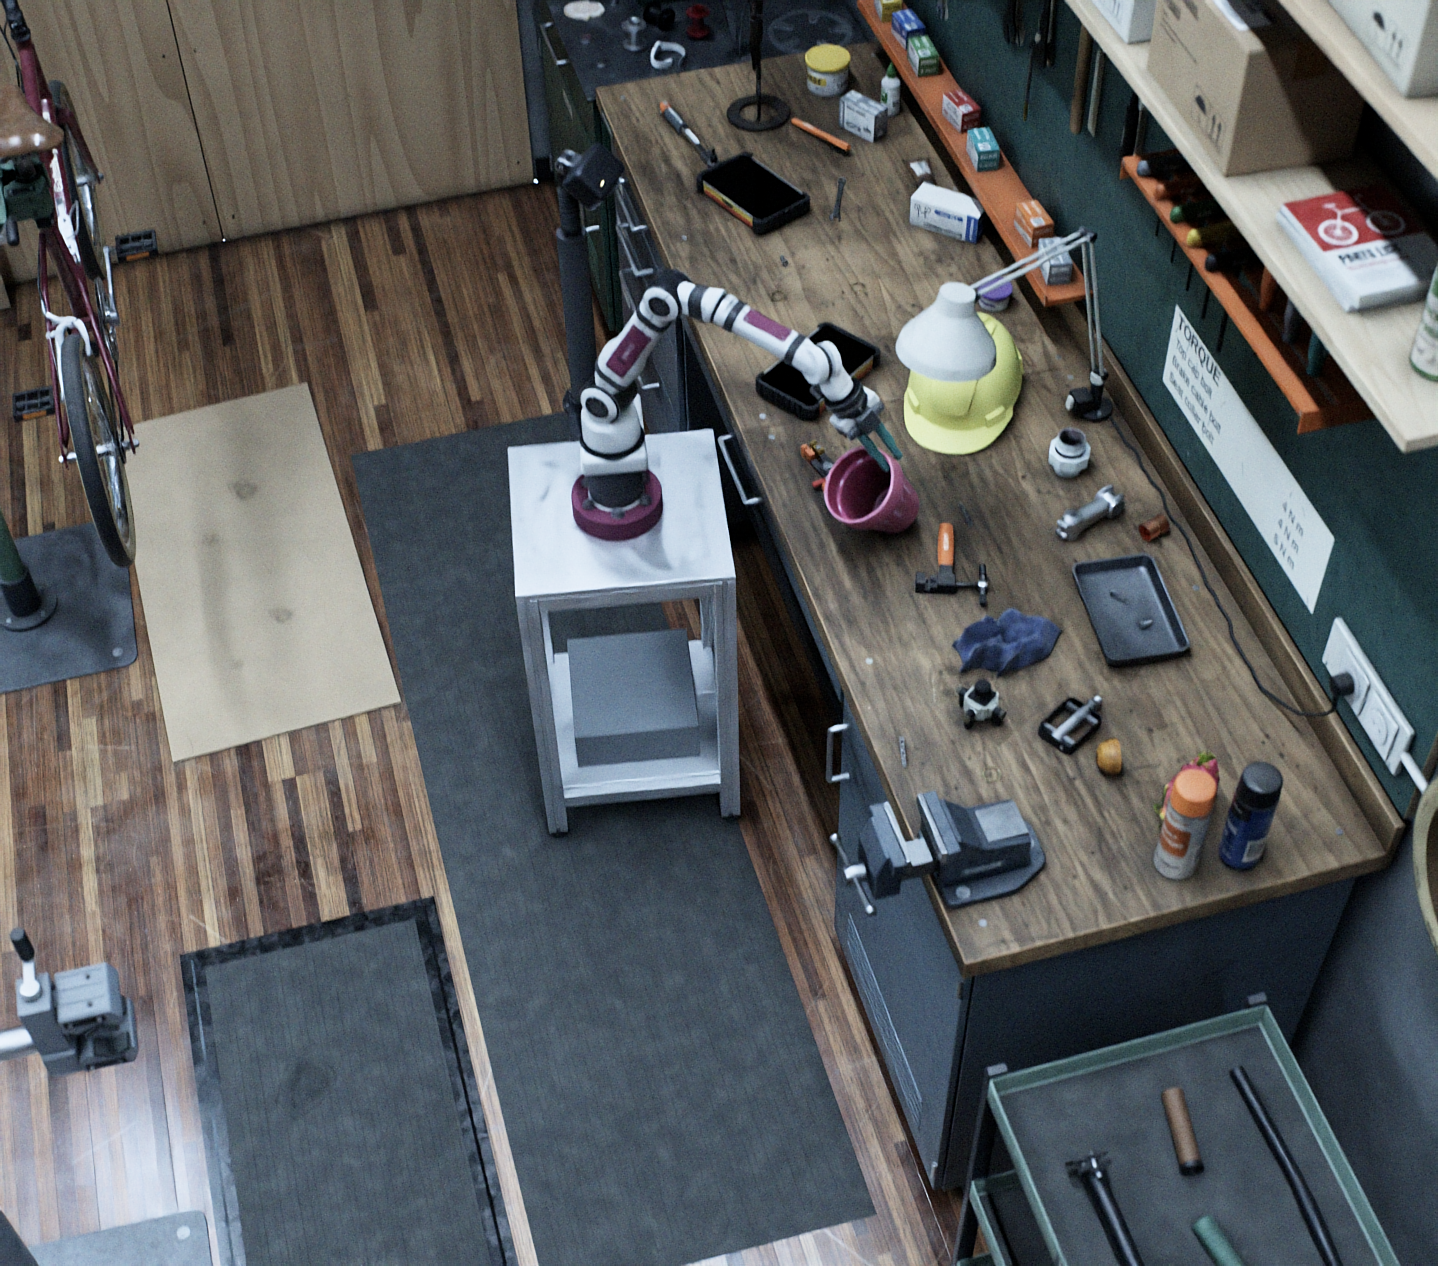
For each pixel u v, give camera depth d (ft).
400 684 14.741
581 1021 12.835
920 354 10.329
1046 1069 9.463
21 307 17.773
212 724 14.512
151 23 16.478
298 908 13.461
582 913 13.375
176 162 17.540
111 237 17.922
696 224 13.469
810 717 14.455
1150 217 11.110
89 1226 11.954
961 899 9.816
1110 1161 9.056
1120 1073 9.561
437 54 17.468
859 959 12.333
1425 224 8.458
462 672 14.787
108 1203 12.054
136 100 16.973
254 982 13.068
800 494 11.745
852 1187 12.040
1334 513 9.778
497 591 15.313
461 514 15.867
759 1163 12.157
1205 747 10.456
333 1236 11.886
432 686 14.704
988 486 11.759
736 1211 11.952
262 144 17.652
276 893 13.544
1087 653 10.898
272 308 17.647
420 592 15.324
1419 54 6.665
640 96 14.498
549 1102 12.457
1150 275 11.292
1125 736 10.515
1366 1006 10.791
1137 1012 10.733
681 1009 12.879
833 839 9.996
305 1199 12.047
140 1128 12.390
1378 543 9.410
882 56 14.783
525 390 16.837
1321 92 8.444
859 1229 11.872
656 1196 12.027
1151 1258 8.939
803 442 12.035
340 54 17.202
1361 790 10.101
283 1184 12.114
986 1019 10.317
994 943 9.699
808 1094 12.456
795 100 14.419
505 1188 12.092
